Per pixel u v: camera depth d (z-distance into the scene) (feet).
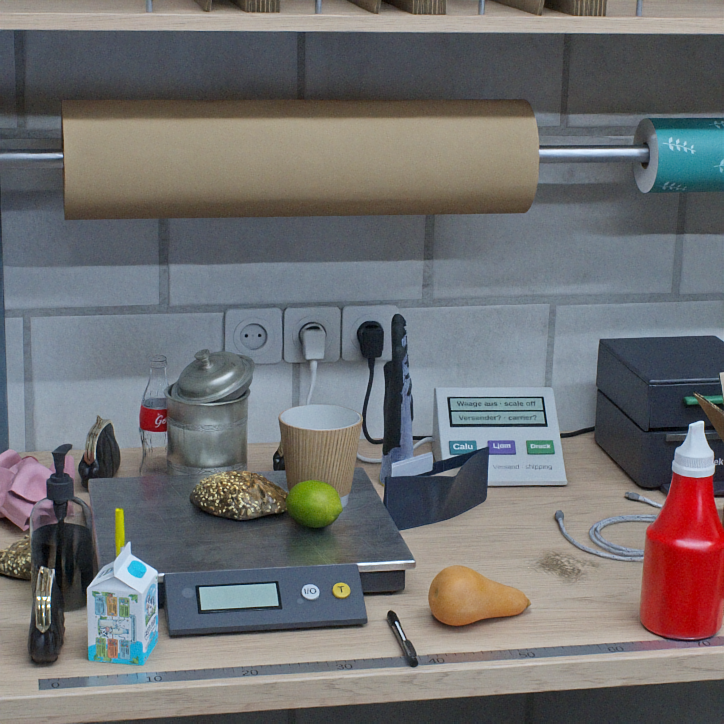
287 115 7.136
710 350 8.058
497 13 6.954
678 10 7.312
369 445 8.249
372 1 6.834
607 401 8.122
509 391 8.048
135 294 7.960
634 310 8.452
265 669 5.962
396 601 6.535
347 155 7.128
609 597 6.619
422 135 7.196
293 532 6.755
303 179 7.120
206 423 7.335
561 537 7.192
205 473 7.397
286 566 6.434
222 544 6.620
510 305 8.325
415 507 7.220
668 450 7.689
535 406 8.000
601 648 6.185
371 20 6.736
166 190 7.037
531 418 7.957
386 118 7.203
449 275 8.219
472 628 6.323
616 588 6.702
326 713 8.752
